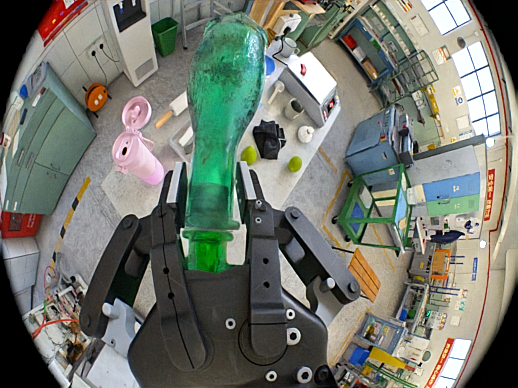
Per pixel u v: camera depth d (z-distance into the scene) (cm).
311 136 71.0
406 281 280.8
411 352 92.6
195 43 137.5
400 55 194.0
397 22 144.7
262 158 63.1
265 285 5.7
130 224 5.7
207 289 5.2
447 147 103.9
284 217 8.6
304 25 113.7
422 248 169.9
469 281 139.9
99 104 85.3
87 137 76.0
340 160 195.9
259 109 65.9
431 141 252.5
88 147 85.6
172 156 50.4
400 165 123.1
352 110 227.8
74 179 76.3
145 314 92.0
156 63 109.3
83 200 80.5
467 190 71.3
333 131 198.0
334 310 5.9
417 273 245.1
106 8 27.4
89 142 81.2
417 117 253.9
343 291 5.9
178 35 129.7
